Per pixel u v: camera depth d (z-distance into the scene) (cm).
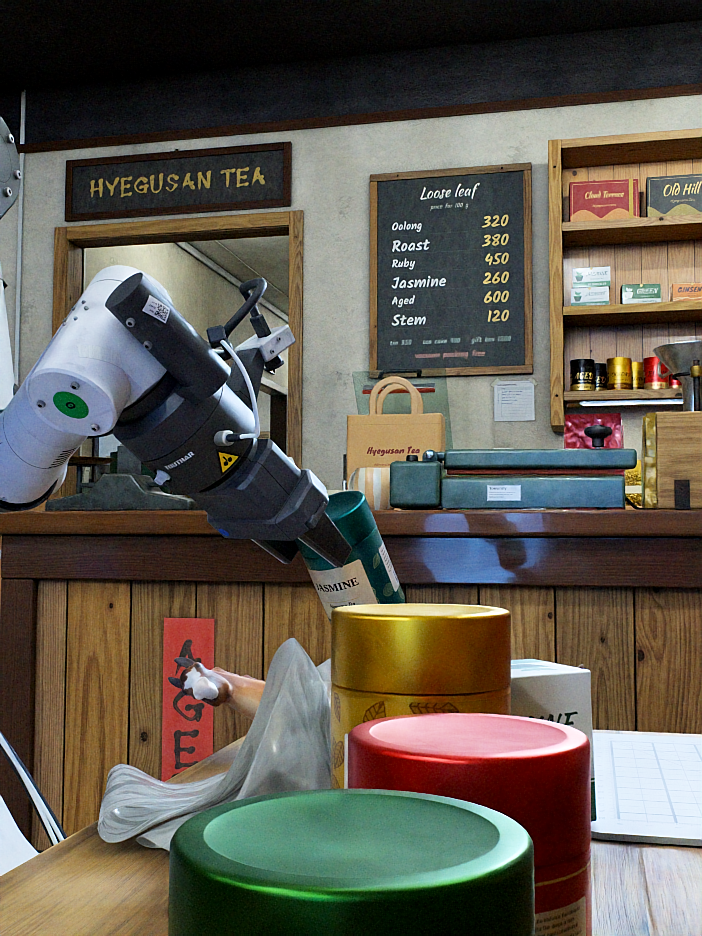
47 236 438.5
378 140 408.4
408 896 16.6
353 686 38.7
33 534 200.8
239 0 370.3
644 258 381.3
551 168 369.1
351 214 408.9
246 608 192.2
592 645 177.9
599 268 367.1
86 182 435.0
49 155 440.8
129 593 197.6
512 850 18.6
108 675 197.4
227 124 422.9
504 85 398.1
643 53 387.0
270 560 189.5
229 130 421.4
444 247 398.4
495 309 392.4
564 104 391.4
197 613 194.3
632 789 53.9
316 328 409.1
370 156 408.7
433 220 400.0
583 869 27.8
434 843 19.3
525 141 395.2
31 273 439.0
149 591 196.9
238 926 17.0
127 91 434.0
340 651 39.5
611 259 383.9
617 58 389.1
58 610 200.6
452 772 26.5
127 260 578.2
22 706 198.9
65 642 200.0
